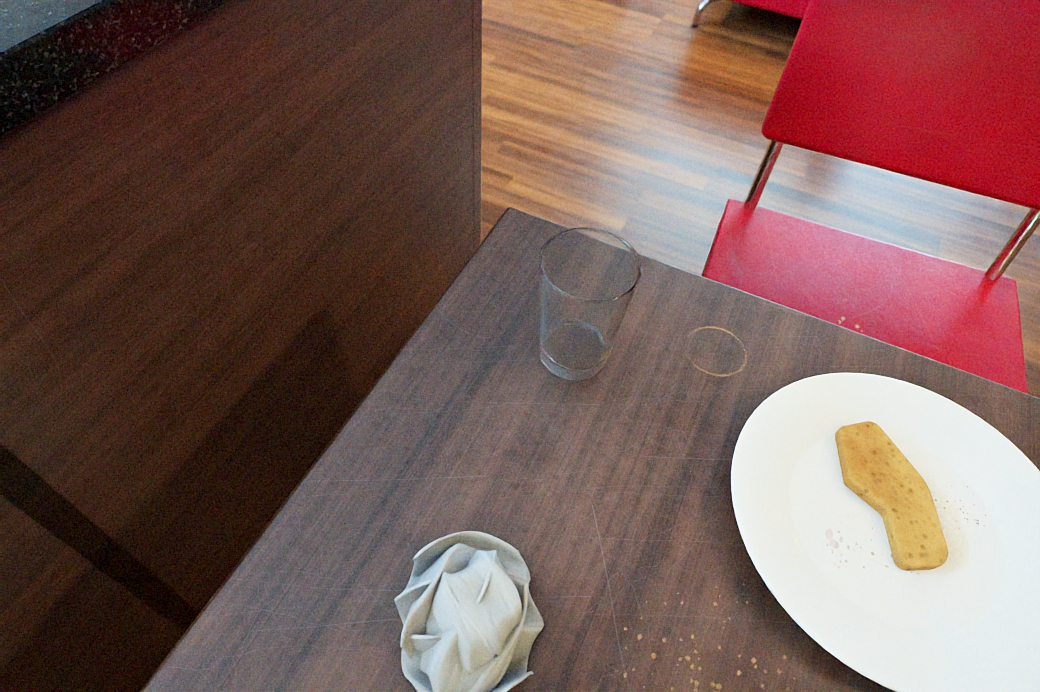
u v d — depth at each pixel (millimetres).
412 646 331
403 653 337
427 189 975
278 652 338
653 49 2178
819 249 931
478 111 1035
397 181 884
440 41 849
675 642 350
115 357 557
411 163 901
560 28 2234
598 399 442
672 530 388
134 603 708
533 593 362
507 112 1918
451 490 397
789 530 383
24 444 508
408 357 455
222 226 615
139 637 740
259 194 644
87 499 589
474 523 385
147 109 495
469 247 1225
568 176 1752
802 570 366
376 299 959
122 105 475
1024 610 359
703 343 476
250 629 344
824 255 924
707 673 342
